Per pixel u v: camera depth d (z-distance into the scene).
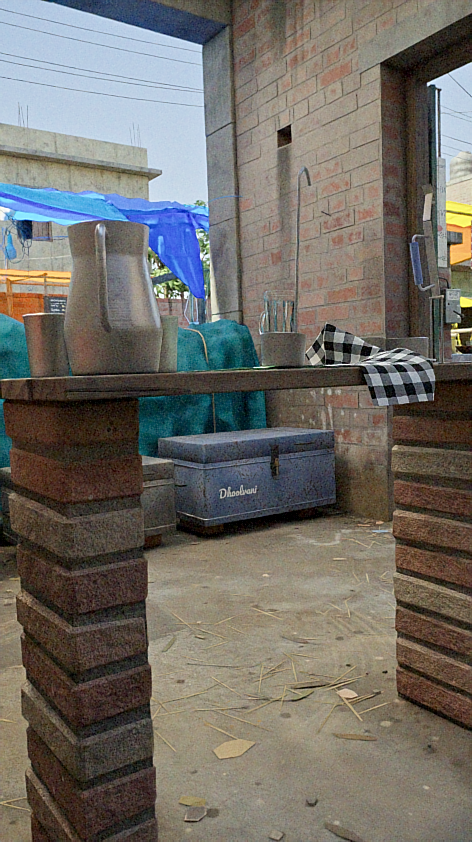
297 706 1.468
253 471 3.040
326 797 1.152
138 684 0.881
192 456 2.963
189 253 4.256
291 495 3.170
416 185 3.123
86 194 4.743
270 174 3.750
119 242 0.837
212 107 4.121
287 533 3.038
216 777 1.220
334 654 1.729
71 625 0.839
